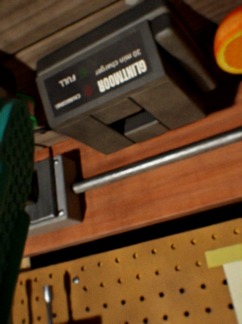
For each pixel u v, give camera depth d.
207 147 0.478
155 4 0.351
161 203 0.507
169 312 0.461
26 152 0.112
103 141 0.447
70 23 0.381
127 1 0.365
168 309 0.463
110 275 0.508
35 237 0.581
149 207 0.513
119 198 0.536
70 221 0.534
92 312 0.505
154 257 0.488
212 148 0.478
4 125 0.097
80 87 0.383
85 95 0.381
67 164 0.559
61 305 0.528
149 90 0.366
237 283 0.436
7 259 0.100
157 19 0.345
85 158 0.580
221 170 0.484
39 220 0.526
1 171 0.089
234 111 0.497
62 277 0.539
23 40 0.392
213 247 0.459
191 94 0.400
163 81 0.357
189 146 0.487
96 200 0.552
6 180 0.089
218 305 0.439
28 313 0.547
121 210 0.530
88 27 0.389
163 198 0.508
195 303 0.451
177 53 0.364
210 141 0.476
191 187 0.495
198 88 0.428
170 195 0.504
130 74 0.360
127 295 0.490
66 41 0.402
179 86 0.371
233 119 0.495
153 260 0.488
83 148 0.587
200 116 0.427
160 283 0.476
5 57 0.412
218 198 0.476
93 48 0.376
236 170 0.475
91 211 0.550
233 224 0.456
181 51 0.363
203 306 0.446
